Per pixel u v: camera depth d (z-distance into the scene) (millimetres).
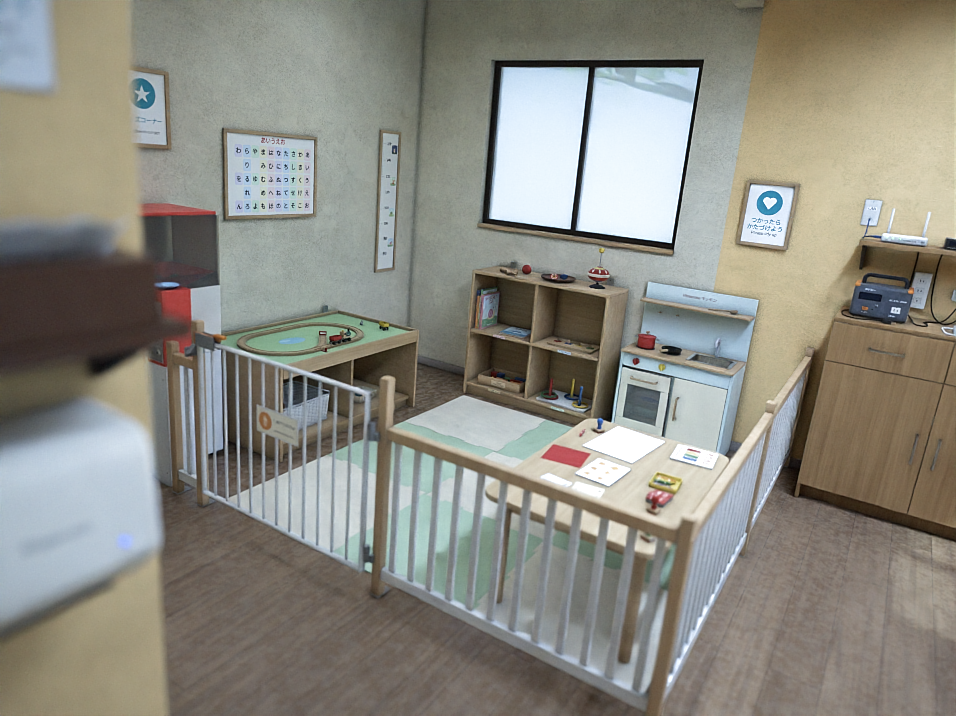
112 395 892
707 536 1928
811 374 3512
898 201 3170
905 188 3146
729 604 2417
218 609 2172
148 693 1045
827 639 2274
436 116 4449
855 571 2693
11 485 683
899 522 3112
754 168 3476
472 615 2083
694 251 3716
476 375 4432
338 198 4050
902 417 2970
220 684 1875
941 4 2953
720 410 3491
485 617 2071
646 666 2071
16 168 742
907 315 3006
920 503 2994
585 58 3844
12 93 724
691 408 3572
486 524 2800
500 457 3443
